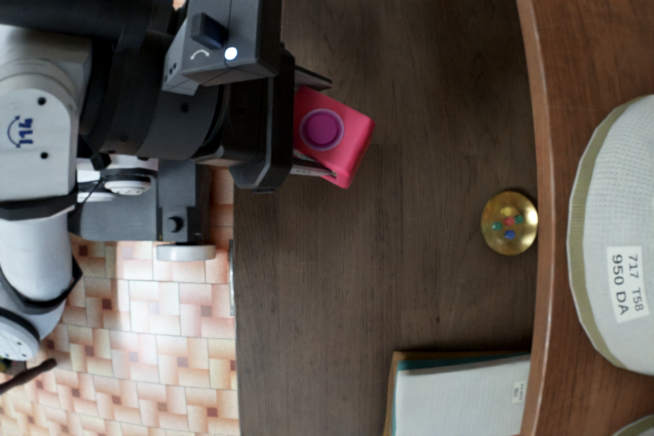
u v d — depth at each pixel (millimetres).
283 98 330
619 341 189
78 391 1476
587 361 218
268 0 183
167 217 1289
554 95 224
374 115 647
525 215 633
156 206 1323
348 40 651
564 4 226
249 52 177
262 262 639
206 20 168
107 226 1331
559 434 216
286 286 638
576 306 219
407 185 643
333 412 630
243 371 633
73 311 1489
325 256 639
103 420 1472
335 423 629
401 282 638
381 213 641
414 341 634
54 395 1474
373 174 644
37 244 282
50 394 1474
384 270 638
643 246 171
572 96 224
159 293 1492
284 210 642
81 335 1485
